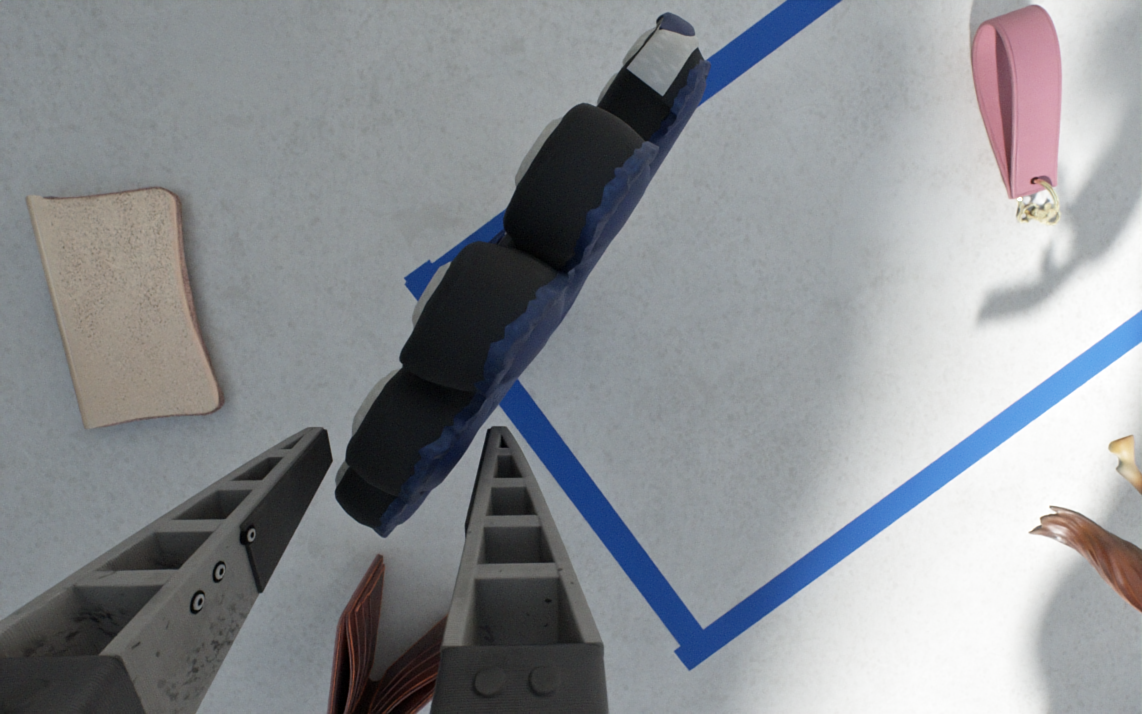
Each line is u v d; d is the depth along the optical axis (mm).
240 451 398
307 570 412
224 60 365
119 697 80
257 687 421
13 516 393
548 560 106
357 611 352
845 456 428
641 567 429
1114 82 405
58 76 359
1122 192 416
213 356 388
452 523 415
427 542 415
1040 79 361
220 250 379
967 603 451
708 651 441
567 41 377
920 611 450
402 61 372
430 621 423
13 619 86
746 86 388
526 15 373
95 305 360
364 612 362
